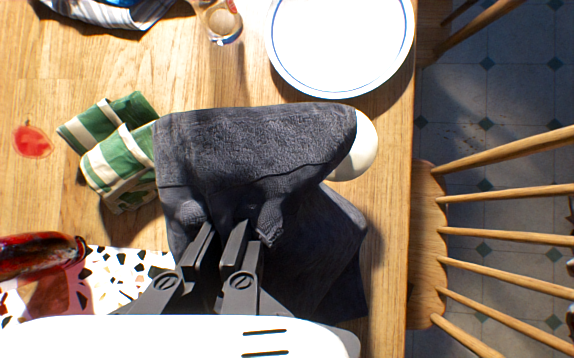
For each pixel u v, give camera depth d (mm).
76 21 410
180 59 388
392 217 343
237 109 142
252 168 143
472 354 1002
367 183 349
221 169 132
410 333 1029
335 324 328
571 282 984
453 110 1065
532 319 989
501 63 1058
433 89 1078
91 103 398
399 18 344
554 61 1038
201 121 125
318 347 68
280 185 151
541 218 1008
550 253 997
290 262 179
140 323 77
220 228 137
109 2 391
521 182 1023
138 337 73
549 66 1039
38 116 406
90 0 389
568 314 398
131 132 349
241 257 129
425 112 1076
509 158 451
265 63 374
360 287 337
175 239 165
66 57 407
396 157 348
